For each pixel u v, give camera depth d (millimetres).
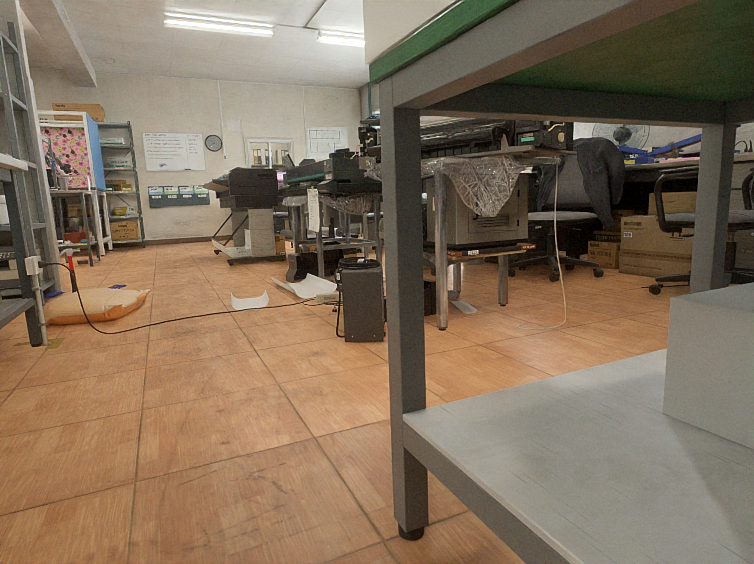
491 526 554
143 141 7635
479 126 1941
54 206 6882
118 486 983
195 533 831
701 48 596
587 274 3323
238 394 1442
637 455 600
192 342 2026
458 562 740
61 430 1249
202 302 2885
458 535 800
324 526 836
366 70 7800
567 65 649
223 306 2743
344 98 8922
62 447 1158
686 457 591
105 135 7418
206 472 1022
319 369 1631
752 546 440
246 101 8209
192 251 6422
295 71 7690
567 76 710
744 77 763
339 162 2998
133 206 7502
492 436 663
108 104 7377
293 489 948
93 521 875
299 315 2442
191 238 8145
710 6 460
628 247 3247
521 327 2050
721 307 618
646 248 3123
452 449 633
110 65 6983
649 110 882
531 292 2783
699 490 525
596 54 603
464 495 601
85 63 6189
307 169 3396
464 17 484
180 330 2236
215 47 6388
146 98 7579
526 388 823
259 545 795
